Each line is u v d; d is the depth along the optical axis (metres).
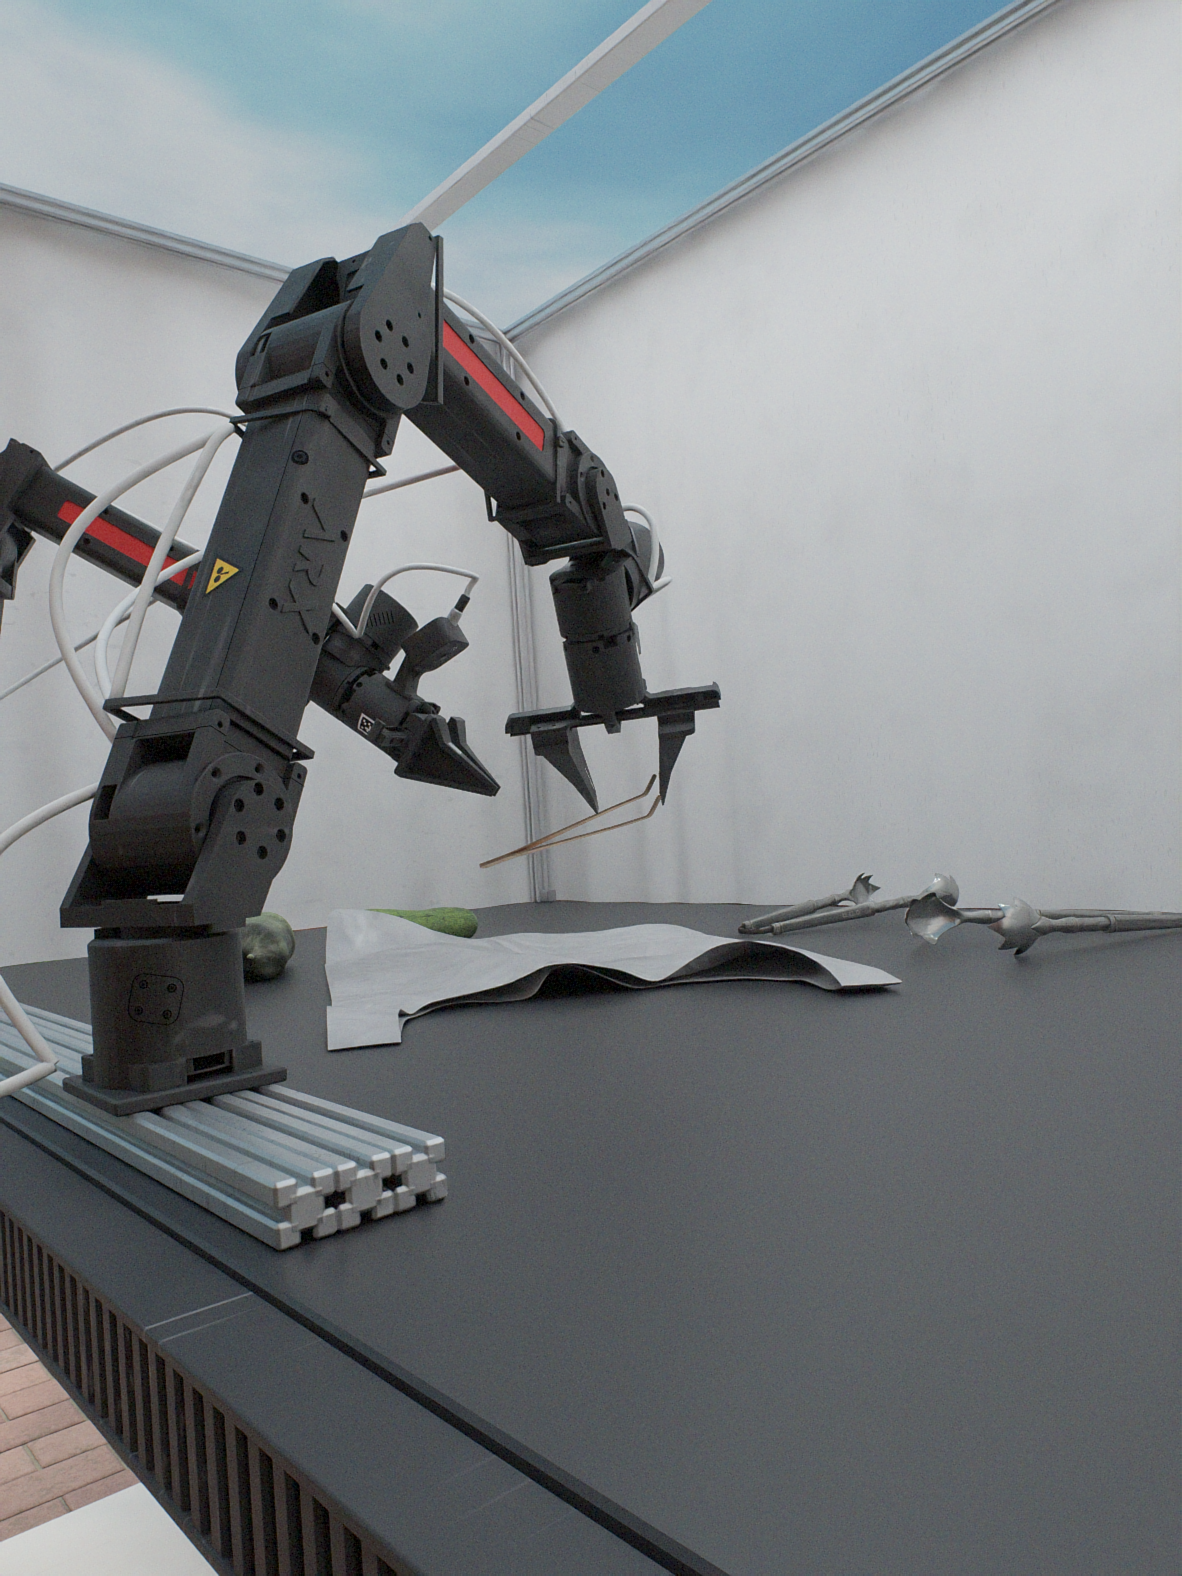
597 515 0.788
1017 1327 0.249
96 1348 0.321
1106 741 1.079
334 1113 0.405
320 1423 0.234
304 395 0.548
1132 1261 0.280
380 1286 0.295
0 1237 0.407
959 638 1.197
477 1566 0.185
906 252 1.224
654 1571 0.181
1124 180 1.043
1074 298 1.084
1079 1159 0.360
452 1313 0.276
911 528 1.229
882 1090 0.463
